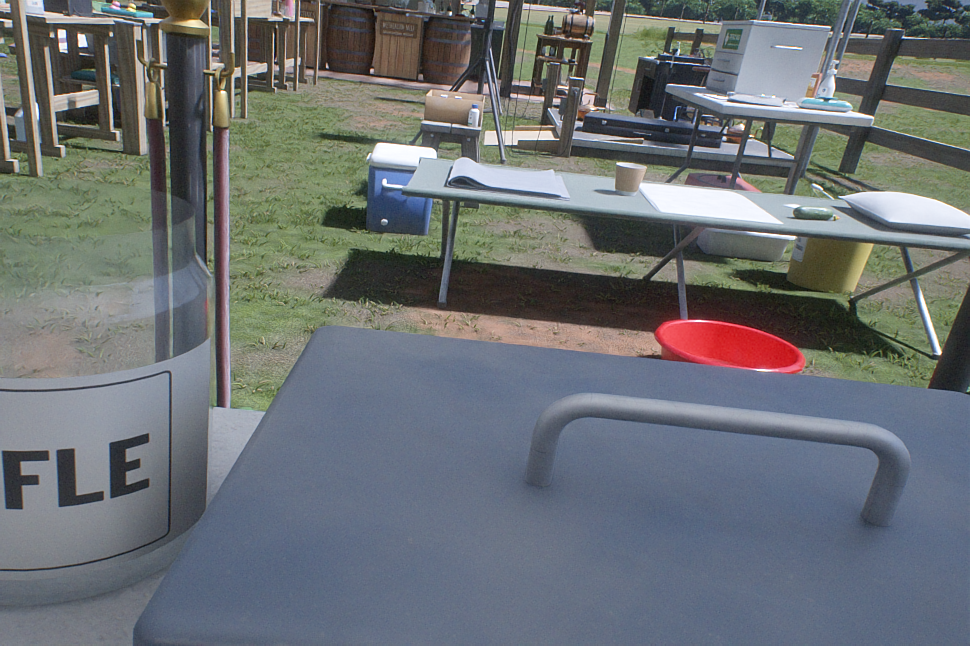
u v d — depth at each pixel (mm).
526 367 342
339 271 3027
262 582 201
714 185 4241
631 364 358
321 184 4488
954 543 253
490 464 264
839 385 362
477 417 294
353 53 11842
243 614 190
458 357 345
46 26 4122
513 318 2756
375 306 2723
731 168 6585
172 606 191
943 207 2812
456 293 2945
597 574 217
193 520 337
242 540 215
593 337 2664
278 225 3510
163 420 303
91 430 286
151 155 1265
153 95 1228
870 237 2644
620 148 6531
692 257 3821
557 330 2691
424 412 293
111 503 301
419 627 192
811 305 3275
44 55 4173
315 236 3469
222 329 1381
